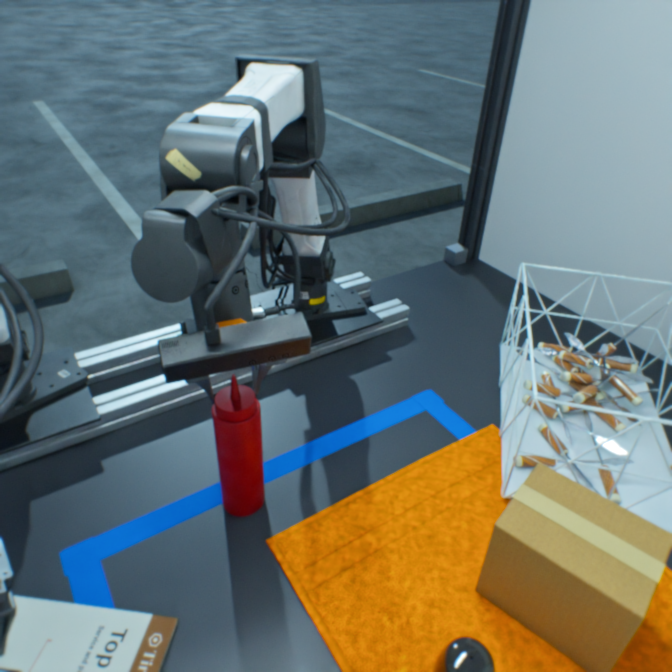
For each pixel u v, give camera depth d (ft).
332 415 2.789
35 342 1.381
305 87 2.098
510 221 3.921
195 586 2.026
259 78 1.916
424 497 2.368
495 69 3.534
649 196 3.053
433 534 2.219
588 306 3.579
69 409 2.557
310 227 1.659
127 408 2.637
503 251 4.056
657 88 2.868
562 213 3.545
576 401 2.701
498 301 3.767
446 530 2.236
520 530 1.786
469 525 2.260
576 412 2.821
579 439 2.660
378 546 2.167
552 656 1.852
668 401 2.957
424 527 2.245
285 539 2.181
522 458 2.473
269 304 3.303
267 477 2.448
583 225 3.443
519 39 3.413
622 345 3.375
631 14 2.877
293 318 1.552
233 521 2.257
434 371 3.110
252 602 1.982
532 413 2.801
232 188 1.446
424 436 2.686
